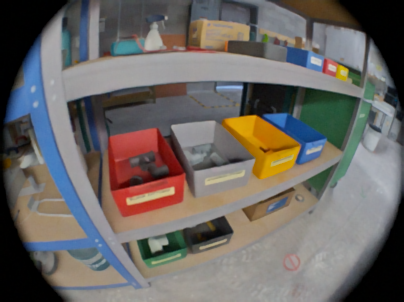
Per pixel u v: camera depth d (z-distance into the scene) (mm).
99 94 609
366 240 807
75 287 488
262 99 1549
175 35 2839
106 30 2265
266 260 837
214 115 2537
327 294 571
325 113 944
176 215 484
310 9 613
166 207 506
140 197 440
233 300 645
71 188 288
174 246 787
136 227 435
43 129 211
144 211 474
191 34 582
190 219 494
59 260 568
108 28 2267
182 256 716
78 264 593
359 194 1238
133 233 431
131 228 430
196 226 899
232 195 562
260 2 2965
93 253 513
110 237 401
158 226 455
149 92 2678
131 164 612
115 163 651
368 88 728
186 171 564
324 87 454
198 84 3610
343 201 1185
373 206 1080
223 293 681
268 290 677
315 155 746
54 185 509
